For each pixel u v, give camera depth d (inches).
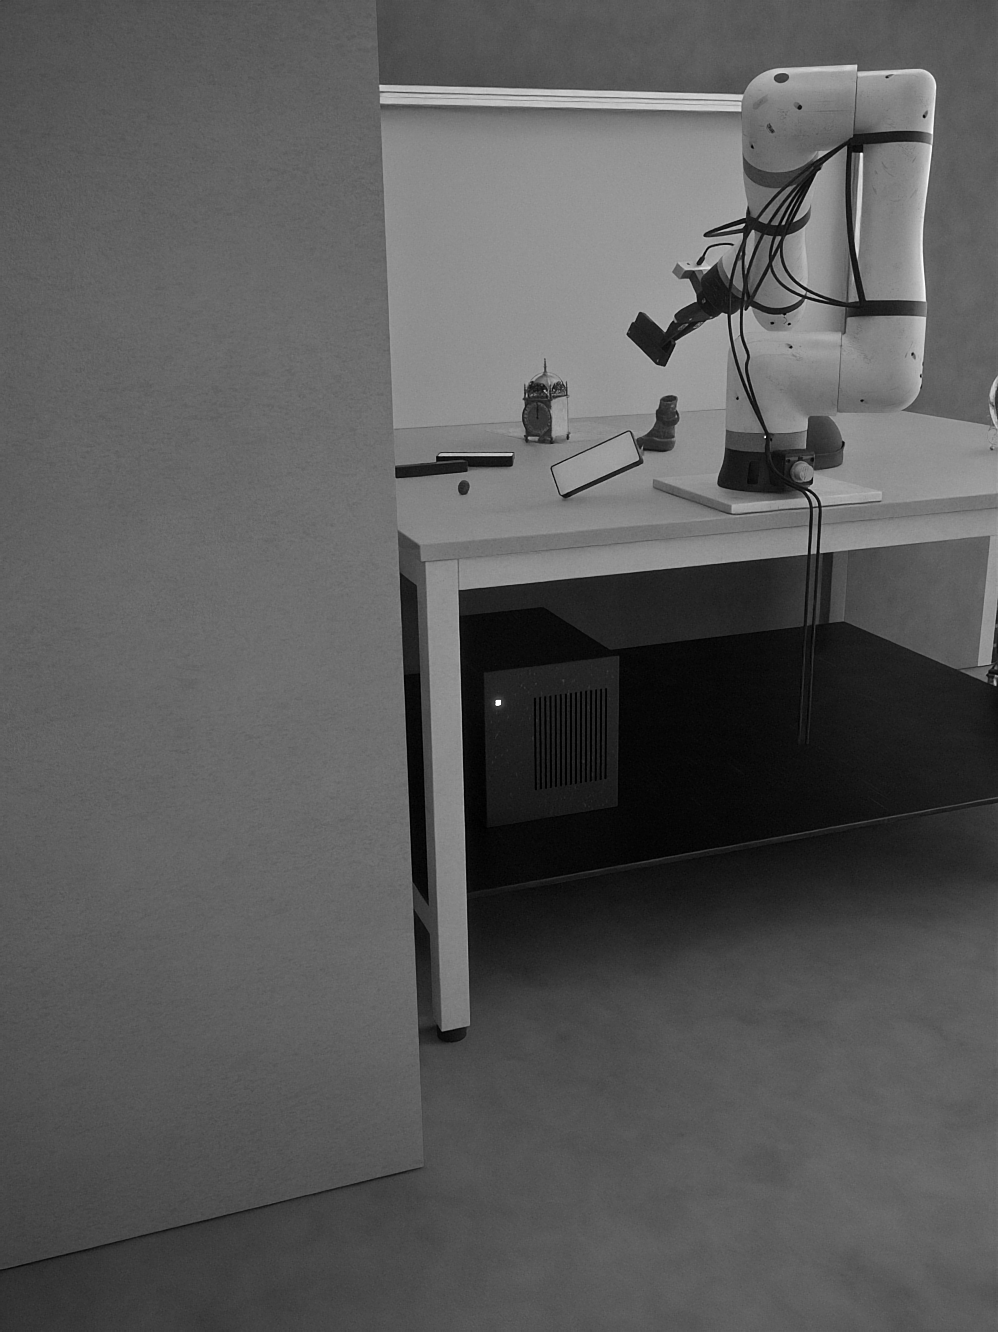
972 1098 79.18
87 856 62.17
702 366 133.89
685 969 93.90
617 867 88.59
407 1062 71.50
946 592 155.24
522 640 98.48
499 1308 64.00
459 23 118.76
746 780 102.50
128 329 56.21
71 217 54.25
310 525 61.30
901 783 101.45
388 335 60.03
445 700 78.56
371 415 60.80
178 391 57.62
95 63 52.97
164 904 64.16
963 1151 74.56
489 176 121.13
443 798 80.37
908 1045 84.54
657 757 107.44
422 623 77.75
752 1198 71.14
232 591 60.93
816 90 79.82
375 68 56.60
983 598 157.35
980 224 142.77
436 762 79.52
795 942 97.32
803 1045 84.72
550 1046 85.05
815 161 80.48
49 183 53.63
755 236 91.25
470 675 94.12
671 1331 62.47
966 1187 71.71
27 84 52.37
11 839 60.72
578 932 99.25
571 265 126.19
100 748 60.92
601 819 95.88
